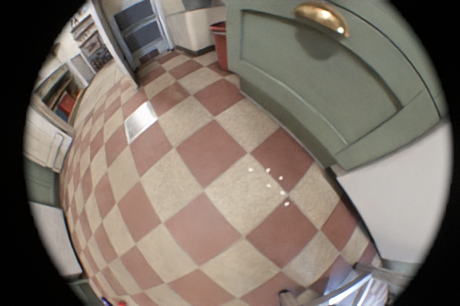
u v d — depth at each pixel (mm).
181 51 740
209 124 458
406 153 65
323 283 221
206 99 506
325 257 274
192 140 434
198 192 370
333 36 88
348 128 185
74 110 545
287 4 87
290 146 431
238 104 496
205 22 445
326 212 342
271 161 410
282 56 200
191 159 408
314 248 296
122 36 352
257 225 338
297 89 237
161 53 773
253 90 448
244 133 446
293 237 318
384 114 96
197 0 325
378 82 78
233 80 557
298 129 397
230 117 470
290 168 402
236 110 484
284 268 275
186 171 393
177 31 524
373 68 70
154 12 333
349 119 172
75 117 572
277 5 99
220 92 522
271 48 202
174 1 369
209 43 611
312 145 385
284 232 326
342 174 253
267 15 134
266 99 428
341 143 215
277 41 177
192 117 471
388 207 122
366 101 118
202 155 414
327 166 374
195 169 396
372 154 149
